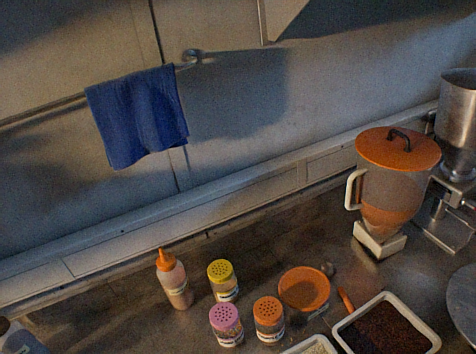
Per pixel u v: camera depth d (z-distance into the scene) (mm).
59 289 695
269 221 868
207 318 724
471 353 550
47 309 687
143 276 768
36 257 583
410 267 752
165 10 505
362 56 743
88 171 591
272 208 873
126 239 656
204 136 668
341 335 618
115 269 741
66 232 632
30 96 476
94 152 578
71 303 710
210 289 796
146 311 758
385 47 761
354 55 731
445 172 747
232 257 877
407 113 899
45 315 693
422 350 556
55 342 697
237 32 582
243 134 709
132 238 661
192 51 560
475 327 519
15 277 577
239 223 846
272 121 725
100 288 727
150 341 685
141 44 516
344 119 825
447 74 645
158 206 677
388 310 644
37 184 554
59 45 459
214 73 606
